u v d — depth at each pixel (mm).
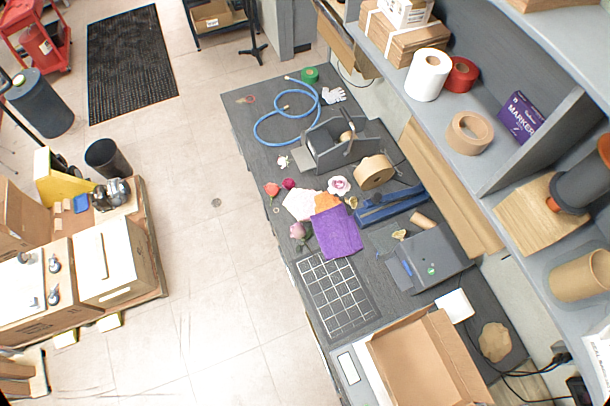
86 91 2984
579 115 500
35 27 2695
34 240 1923
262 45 3220
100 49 3274
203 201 2424
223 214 2375
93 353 1902
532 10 443
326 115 1792
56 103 2550
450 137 780
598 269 570
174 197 2438
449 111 849
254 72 3080
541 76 713
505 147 796
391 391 913
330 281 1260
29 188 2466
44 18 3685
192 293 2106
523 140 786
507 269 1134
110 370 1861
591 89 379
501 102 864
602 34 441
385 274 1278
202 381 1856
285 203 1409
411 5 814
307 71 1892
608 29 454
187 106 2872
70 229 2165
